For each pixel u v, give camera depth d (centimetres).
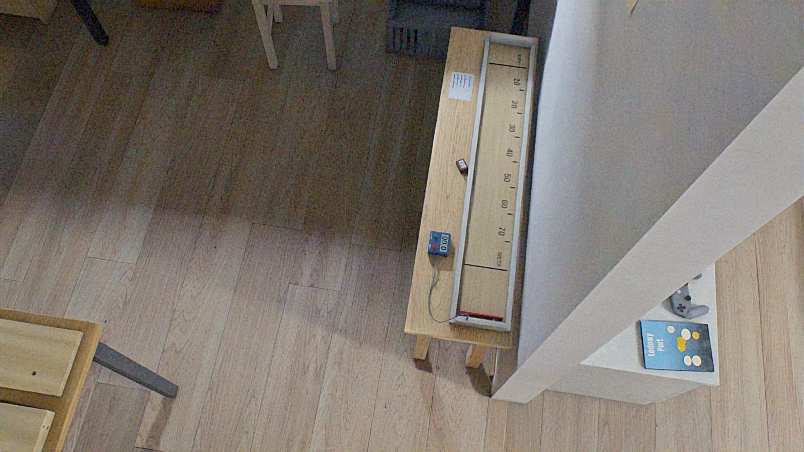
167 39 281.3
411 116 268.2
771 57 60.8
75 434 216.5
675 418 222.4
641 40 104.7
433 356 229.2
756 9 65.3
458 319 178.7
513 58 218.4
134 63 275.9
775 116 61.6
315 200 252.2
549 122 185.3
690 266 96.4
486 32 223.5
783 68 58.3
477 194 198.0
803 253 247.5
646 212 89.7
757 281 242.7
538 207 182.4
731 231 84.3
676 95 84.7
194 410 220.3
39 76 272.4
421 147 262.5
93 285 237.0
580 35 157.7
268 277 239.5
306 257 242.9
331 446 216.6
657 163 88.2
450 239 192.9
